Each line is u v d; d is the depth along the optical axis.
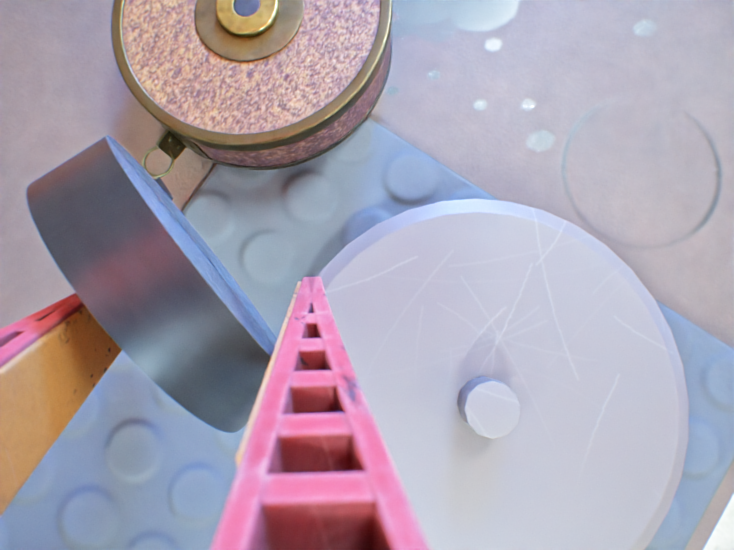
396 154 0.184
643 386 0.162
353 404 0.058
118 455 0.171
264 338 0.099
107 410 0.173
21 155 0.189
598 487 0.158
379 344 0.163
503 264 0.167
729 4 0.196
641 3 0.196
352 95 0.158
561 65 0.193
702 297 0.183
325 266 0.169
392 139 0.184
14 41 0.194
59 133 0.190
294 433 0.054
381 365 0.162
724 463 0.171
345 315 0.164
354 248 0.169
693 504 0.169
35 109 0.191
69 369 0.086
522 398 0.161
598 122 0.191
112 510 0.169
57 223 0.077
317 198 0.182
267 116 0.160
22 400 0.074
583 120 0.191
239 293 0.122
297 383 0.064
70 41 0.194
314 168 0.183
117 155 0.086
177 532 0.168
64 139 0.189
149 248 0.075
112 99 0.191
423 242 0.167
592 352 0.163
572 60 0.194
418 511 0.157
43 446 0.079
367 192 0.182
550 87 0.192
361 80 0.159
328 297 0.165
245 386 0.086
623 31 0.195
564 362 0.163
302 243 0.180
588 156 0.189
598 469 0.159
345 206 0.181
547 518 0.157
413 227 0.168
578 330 0.164
